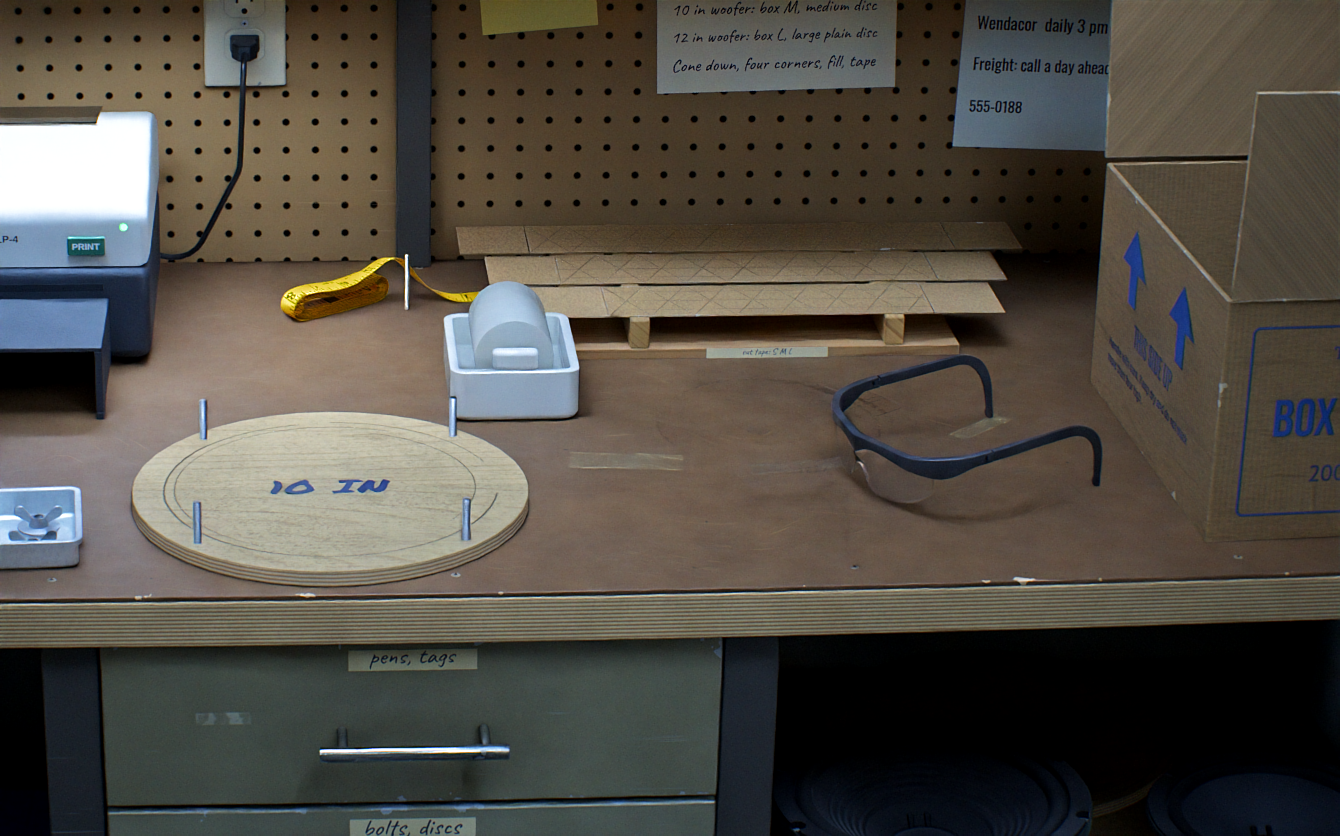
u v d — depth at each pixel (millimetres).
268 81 2777
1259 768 2597
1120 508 2359
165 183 2808
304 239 2834
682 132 2826
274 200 2820
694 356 2634
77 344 2478
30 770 3035
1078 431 2355
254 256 2836
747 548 2286
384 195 2826
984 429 2500
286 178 2814
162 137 2794
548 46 2791
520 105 2807
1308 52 2537
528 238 2803
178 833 2282
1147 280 2433
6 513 2312
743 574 2245
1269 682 2949
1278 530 2305
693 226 2839
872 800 2567
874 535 2310
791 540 2300
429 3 2752
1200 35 2524
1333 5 2530
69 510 2318
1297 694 2925
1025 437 2485
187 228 2823
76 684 2246
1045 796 2528
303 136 2802
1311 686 3014
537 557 2268
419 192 2808
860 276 2723
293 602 2204
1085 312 2749
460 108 2804
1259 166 2191
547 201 2838
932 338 2660
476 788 2286
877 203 2861
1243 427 2274
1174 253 2364
